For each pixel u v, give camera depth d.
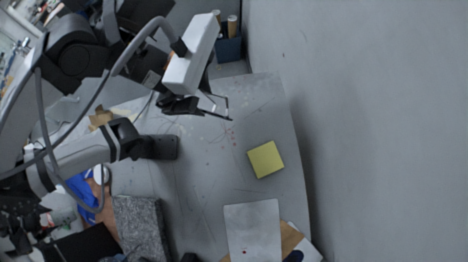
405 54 0.120
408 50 0.111
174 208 0.377
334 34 0.270
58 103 1.380
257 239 0.360
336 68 0.304
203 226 0.370
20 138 0.057
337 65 0.298
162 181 0.389
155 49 0.169
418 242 0.086
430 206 0.086
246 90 0.429
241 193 0.385
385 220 0.184
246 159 0.399
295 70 0.522
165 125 0.414
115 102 1.355
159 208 0.359
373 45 0.178
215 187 0.388
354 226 0.284
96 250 0.252
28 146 0.399
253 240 0.359
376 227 0.206
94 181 0.383
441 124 0.080
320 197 0.479
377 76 0.193
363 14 0.168
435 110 0.089
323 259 0.414
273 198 0.382
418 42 0.088
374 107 0.217
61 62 0.070
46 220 0.332
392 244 0.146
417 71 0.108
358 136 0.276
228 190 0.386
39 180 0.098
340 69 0.291
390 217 0.172
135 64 0.154
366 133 0.250
